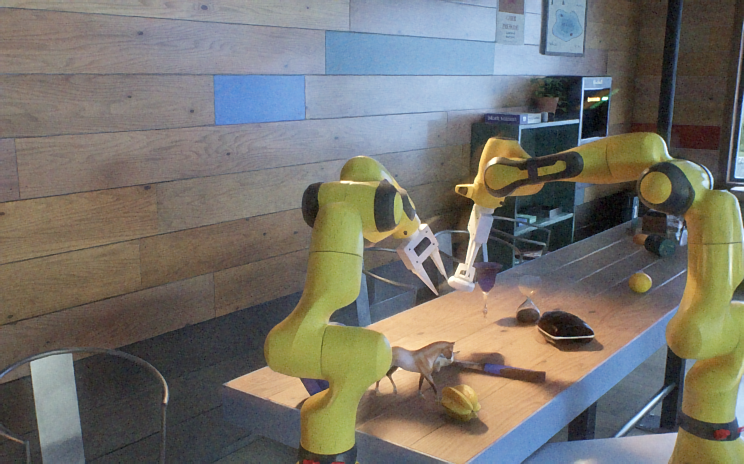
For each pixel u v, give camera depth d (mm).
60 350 2018
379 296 4700
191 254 3500
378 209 1633
